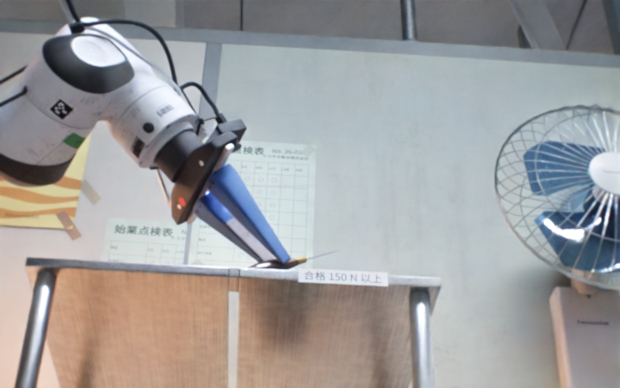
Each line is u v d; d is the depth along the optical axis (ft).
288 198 6.025
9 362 5.303
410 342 3.728
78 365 3.936
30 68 3.569
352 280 3.415
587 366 5.318
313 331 3.678
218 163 3.690
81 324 3.680
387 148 6.308
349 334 3.690
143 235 5.818
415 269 5.793
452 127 6.441
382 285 3.410
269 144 6.260
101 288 3.478
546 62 6.835
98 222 5.858
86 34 3.647
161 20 10.038
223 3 10.728
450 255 5.864
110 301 3.545
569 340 5.405
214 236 5.836
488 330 5.584
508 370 5.445
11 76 3.781
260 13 10.830
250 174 6.115
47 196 5.934
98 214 5.891
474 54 6.838
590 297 5.571
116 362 3.907
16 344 5.367
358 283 3.409
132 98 3.755
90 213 5.892
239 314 3.595
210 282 3.430
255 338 3.729
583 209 5.476
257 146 6.245
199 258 5.742
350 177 6.157
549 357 5.505
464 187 6.163
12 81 6.459
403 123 6.437
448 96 6.597
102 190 5.994
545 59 6.851
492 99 6.604
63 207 5.894
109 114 3.772
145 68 3.862
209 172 3.728
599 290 5.604
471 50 6.859
